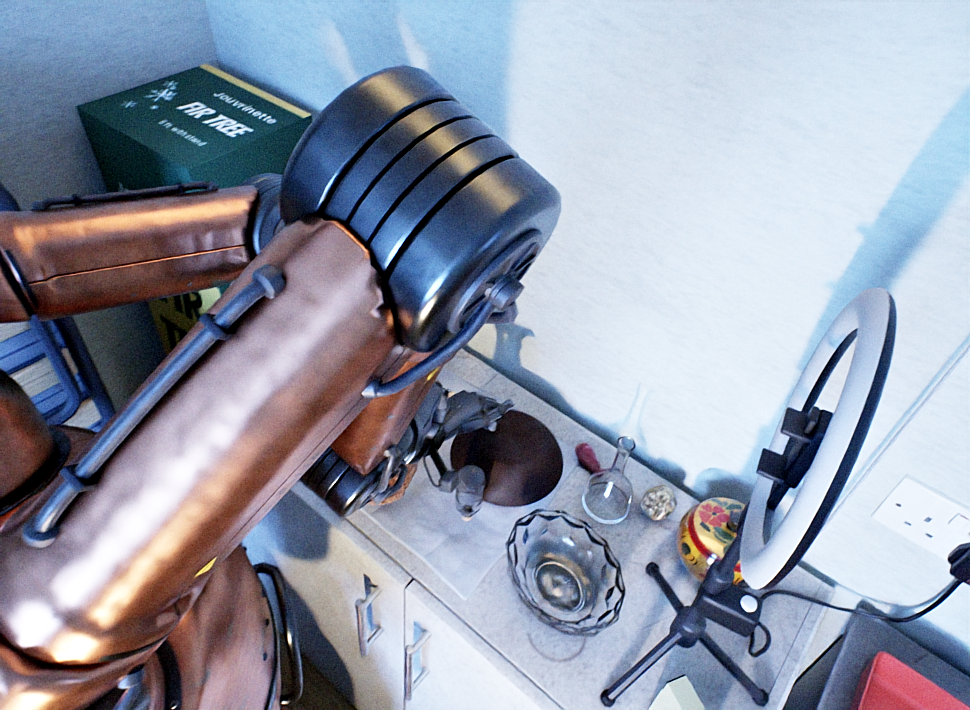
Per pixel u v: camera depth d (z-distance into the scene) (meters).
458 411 0.940
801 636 0.922
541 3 0.815
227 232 0.632
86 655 0.293
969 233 0.661
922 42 0.611
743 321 0.861
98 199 0.607
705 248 0.842
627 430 1.102
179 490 0.279
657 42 0.751
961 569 0.811
